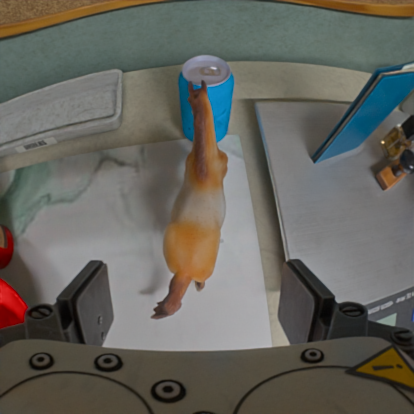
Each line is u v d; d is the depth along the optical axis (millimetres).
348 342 53
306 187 325
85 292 91
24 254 352
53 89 389
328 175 330
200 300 346
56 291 341
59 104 414
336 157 337
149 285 349
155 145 397
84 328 86
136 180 383
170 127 408
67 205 372
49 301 337
